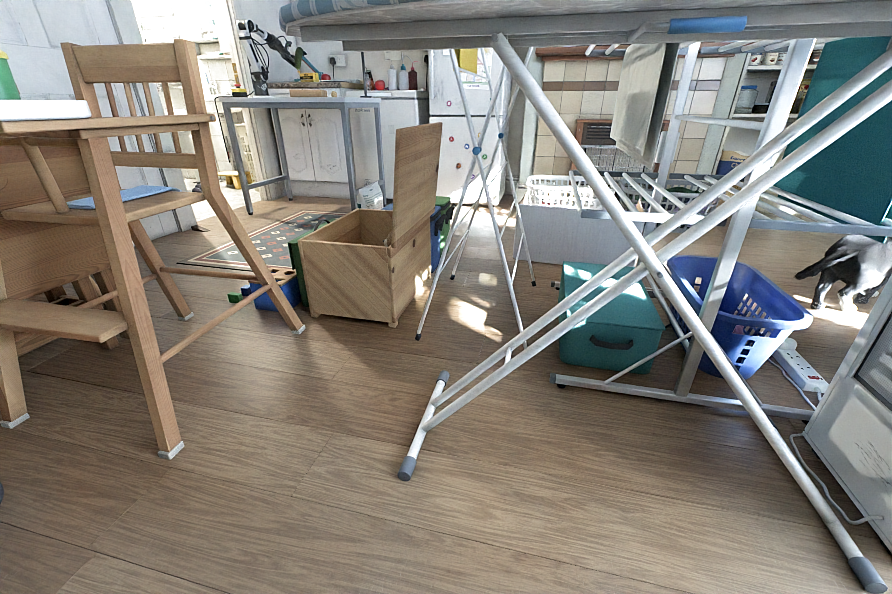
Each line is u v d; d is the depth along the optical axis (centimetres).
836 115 107.3
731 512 81.4
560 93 286.3
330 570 71.2
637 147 97.2
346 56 345.0
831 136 53.9
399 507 82.3
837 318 155.1
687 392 107.7
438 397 105.2
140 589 68.4
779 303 119.8
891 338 76.4
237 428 102.3
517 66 55.7
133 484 87.2
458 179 307.7
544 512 81.4
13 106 61.9
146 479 88.4
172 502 83.3
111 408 108.9
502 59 56.1
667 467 91.4
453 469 90.9
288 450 95.8
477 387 88.6
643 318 118.8
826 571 71.2
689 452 95.4
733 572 71.0
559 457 94.0
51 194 86.2
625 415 106.7
